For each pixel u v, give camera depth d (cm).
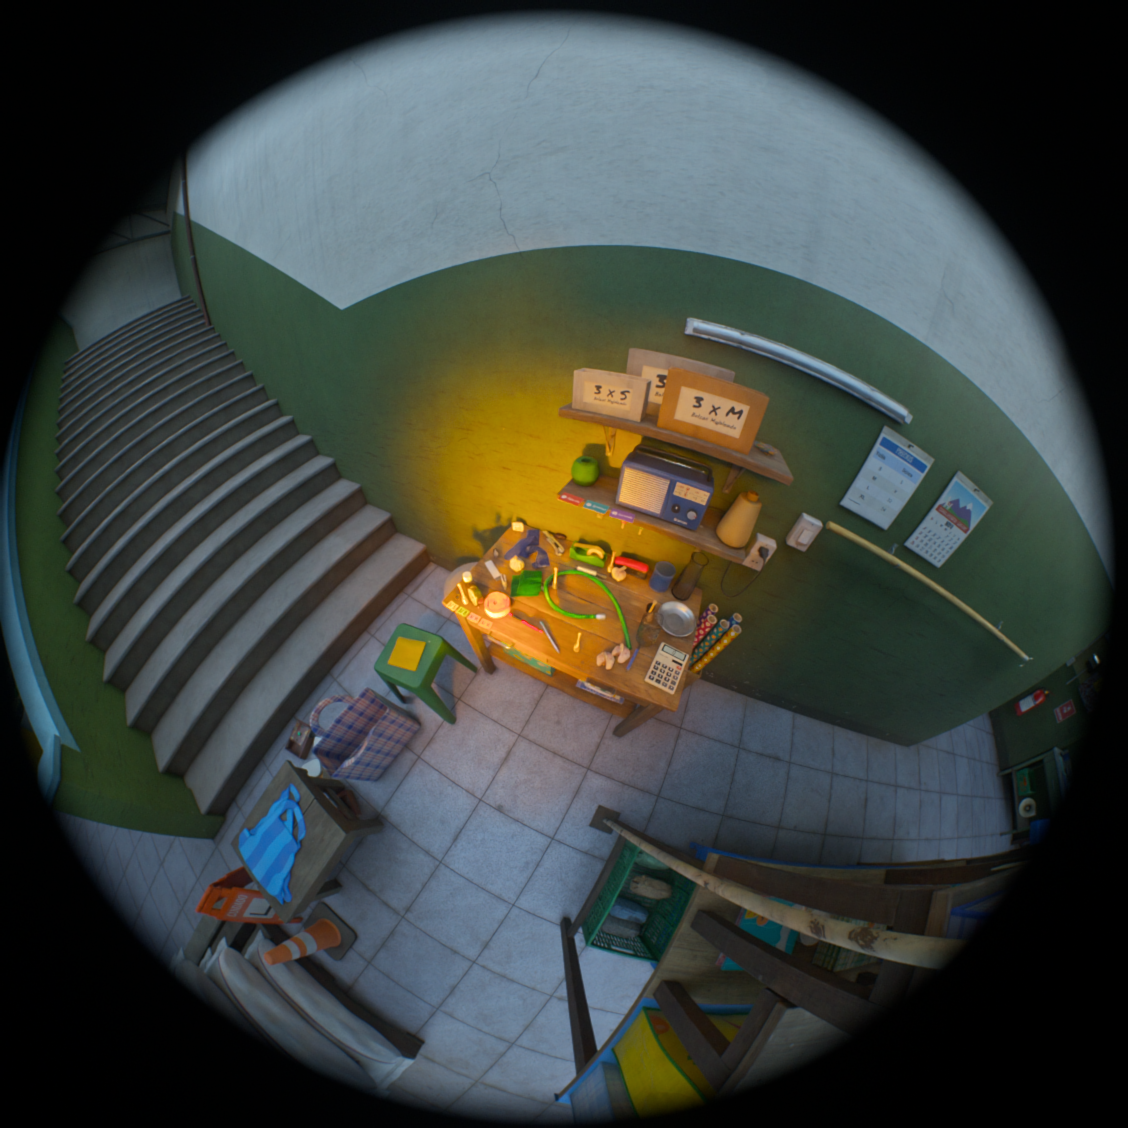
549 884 80.5
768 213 21.3
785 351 40.9
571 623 95.8
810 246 22.1
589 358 68.7
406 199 39.5
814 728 121.1
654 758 122.9
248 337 120.7
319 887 47.3
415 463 138.2
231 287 80.0
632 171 25.2
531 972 46.6
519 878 82.1
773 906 12.7
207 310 111.5
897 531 49.5
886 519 49.8
